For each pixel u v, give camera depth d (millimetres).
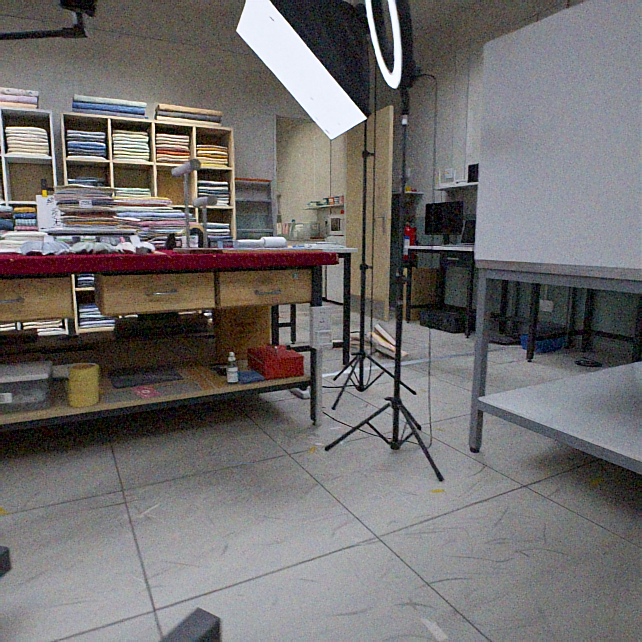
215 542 1330
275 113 4909
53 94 3986
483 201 1734
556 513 1472
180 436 2045
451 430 2125
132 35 4191
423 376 2953
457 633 1018
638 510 1481
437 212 4593
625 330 3354
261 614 1072
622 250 1318
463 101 4513
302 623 1047
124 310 1735
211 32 4499
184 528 1393
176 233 2542
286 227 7499
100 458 1831
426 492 1602
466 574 1203
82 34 1096
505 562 1247
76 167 4142
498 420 2242
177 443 1975
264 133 4892
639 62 1232
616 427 1548
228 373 2020
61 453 1867
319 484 1654
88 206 1954
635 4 1225
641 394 1879
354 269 5374
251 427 2150
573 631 1016
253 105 4795
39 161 3879
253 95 4779
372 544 1327
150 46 4275
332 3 2132
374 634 1017
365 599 1119
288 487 1633
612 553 1276
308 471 1747
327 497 1571
